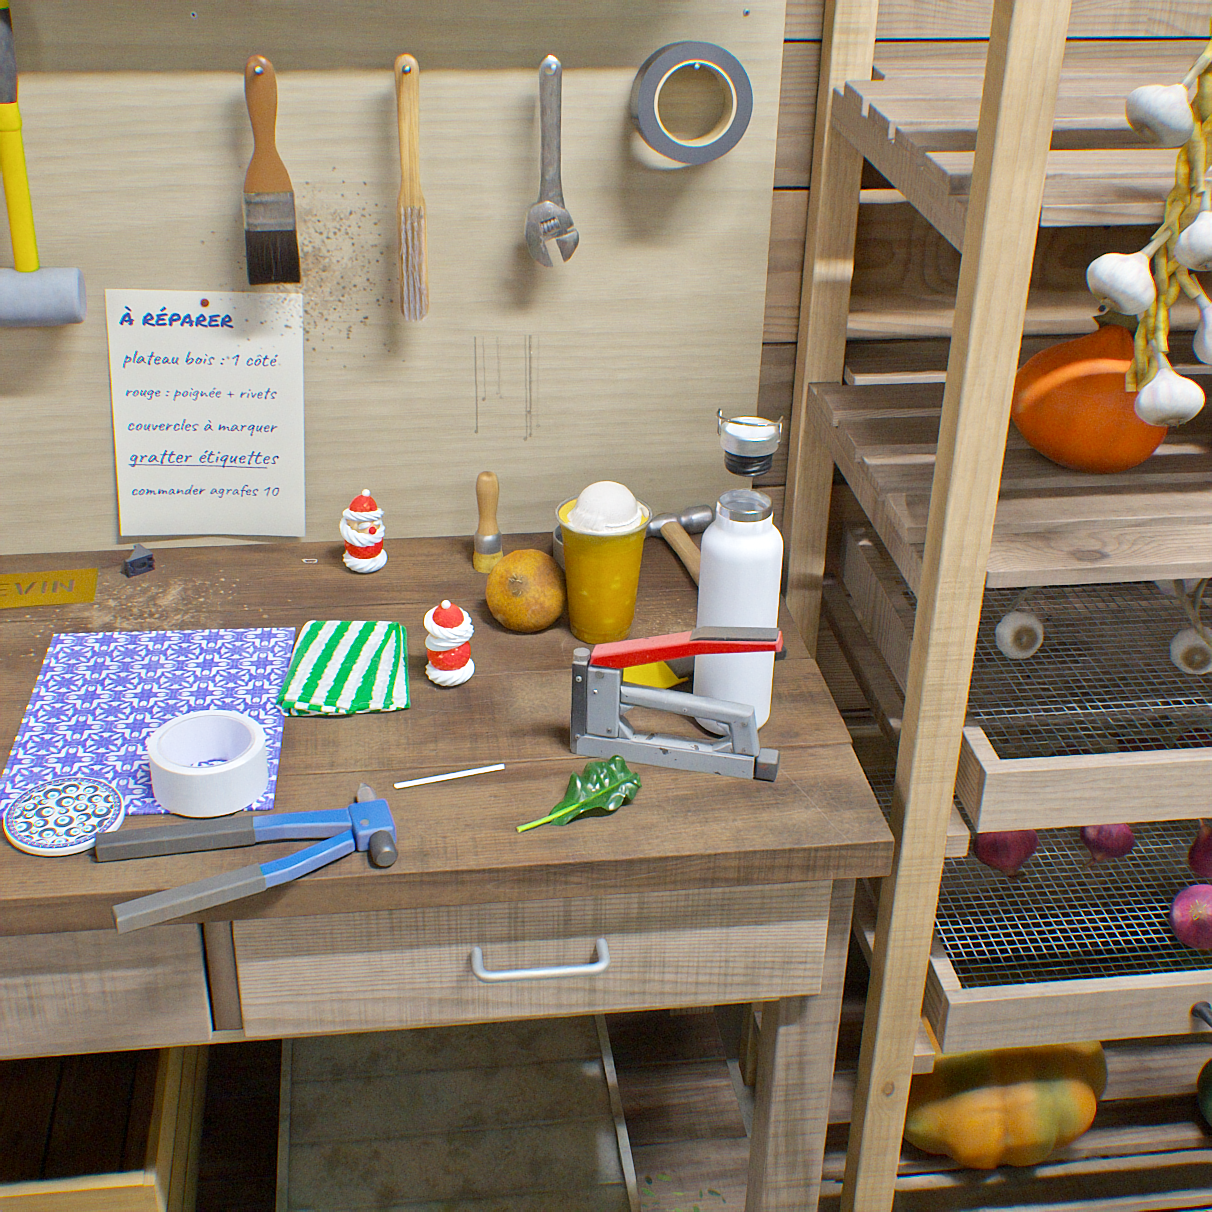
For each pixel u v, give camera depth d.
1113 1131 2.154
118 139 1.698
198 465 1.876
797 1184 1.719
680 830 1.485
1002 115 1.283
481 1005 1.531
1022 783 1.599
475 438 1.906
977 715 2.188
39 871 1.418
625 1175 1.944
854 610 2.121
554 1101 2.050
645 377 1.896
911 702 1.566
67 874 1.416
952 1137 2.033
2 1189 1.635
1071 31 1.800
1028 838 1.982
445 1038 2.138
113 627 1.763
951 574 1.476
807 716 1.645
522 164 1.763
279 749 1.575
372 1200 1.916
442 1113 2.030
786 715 1.646
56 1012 1.472
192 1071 1.986
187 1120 1.920
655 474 1.957
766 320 1.917
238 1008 1.519
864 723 2.167
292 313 1.807
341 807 1.504
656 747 1.558
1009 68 1.266
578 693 1.548
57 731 1.592
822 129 1.775
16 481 1.860
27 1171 1.996
